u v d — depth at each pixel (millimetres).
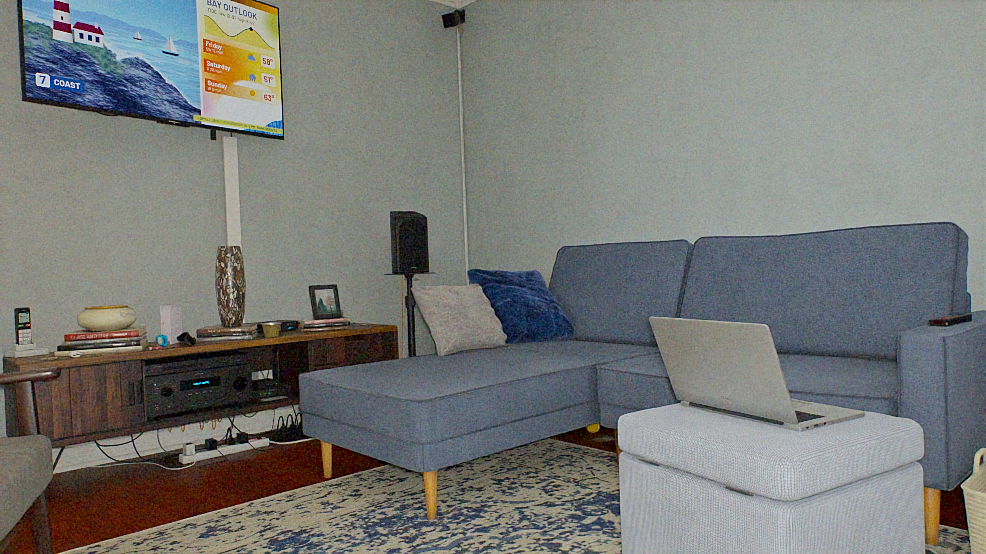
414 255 3483
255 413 3253
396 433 2034
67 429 2392
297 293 3471
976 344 1836
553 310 3191
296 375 3108
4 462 1439
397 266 3471
